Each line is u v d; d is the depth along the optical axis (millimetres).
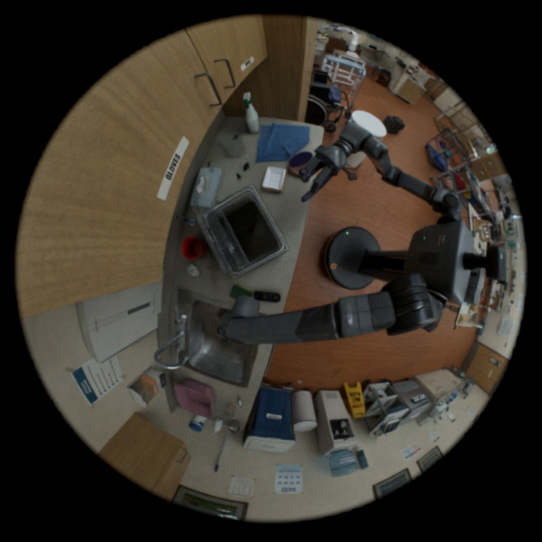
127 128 86
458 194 903
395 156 1408
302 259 1614
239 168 703
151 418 512
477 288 217
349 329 235
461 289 260
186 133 204
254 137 682
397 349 1628
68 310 173
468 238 242
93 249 114
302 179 403
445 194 323
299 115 645
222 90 203
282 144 667
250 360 779
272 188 659
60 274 60
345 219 1551
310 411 1343
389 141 1386
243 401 817
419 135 1273
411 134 1302
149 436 288
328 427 1047
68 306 175
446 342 1555
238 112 637
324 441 927
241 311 434
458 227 261
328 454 759
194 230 742
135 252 200
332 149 322
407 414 869
